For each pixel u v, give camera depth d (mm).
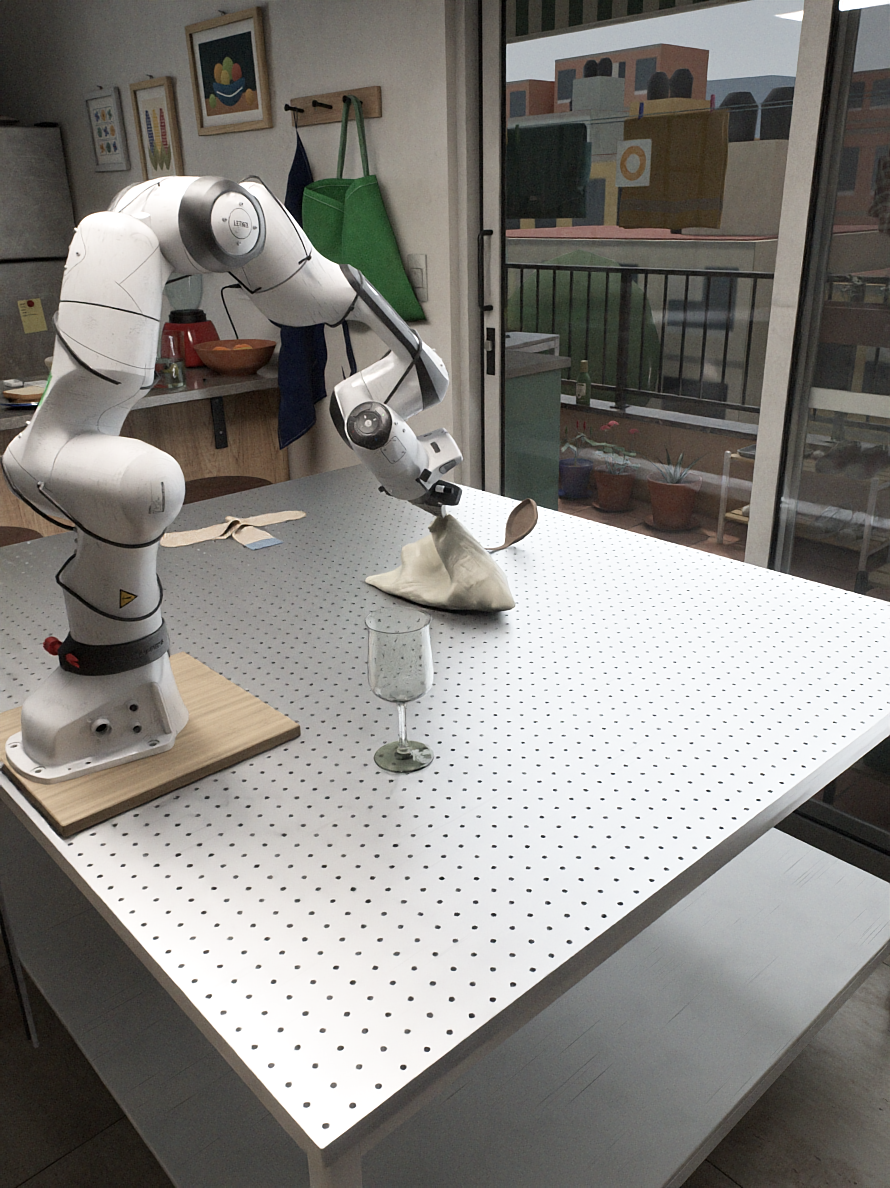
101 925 1670
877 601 1639
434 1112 1314
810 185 1755
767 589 1698
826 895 1704
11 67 3930
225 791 1145
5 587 1782
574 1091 1340
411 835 1060
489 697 1348
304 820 1087
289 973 872
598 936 908
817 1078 1621
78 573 1124
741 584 1723
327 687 1386
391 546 1952
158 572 1839
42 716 1152
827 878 1746
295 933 919
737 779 1147
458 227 2406
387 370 1418
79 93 3576
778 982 1518
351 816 1096
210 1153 1265
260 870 1007
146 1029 1457
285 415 2808
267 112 2766
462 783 1150
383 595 1708
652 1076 1361
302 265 1253
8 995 1828
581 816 1084
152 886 987
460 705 1328
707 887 1729
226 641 1540
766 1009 1469
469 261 2420
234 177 2999
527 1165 1240
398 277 2458
